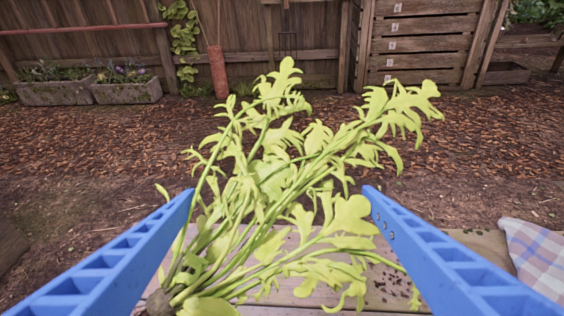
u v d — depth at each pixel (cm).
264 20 258.3
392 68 260.4
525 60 322.1
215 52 257.7
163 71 292.5
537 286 28.8
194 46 273.0
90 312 7.5
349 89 282.5
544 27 395.6
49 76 281.2
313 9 250.5
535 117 218.1
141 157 205.1
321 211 150.1
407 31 242.7
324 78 282.5
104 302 8.1
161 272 15.8
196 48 277.0
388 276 32.1
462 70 256.4
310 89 290.0
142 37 275.4
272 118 18.1
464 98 251.8
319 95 275.0
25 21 276.1
